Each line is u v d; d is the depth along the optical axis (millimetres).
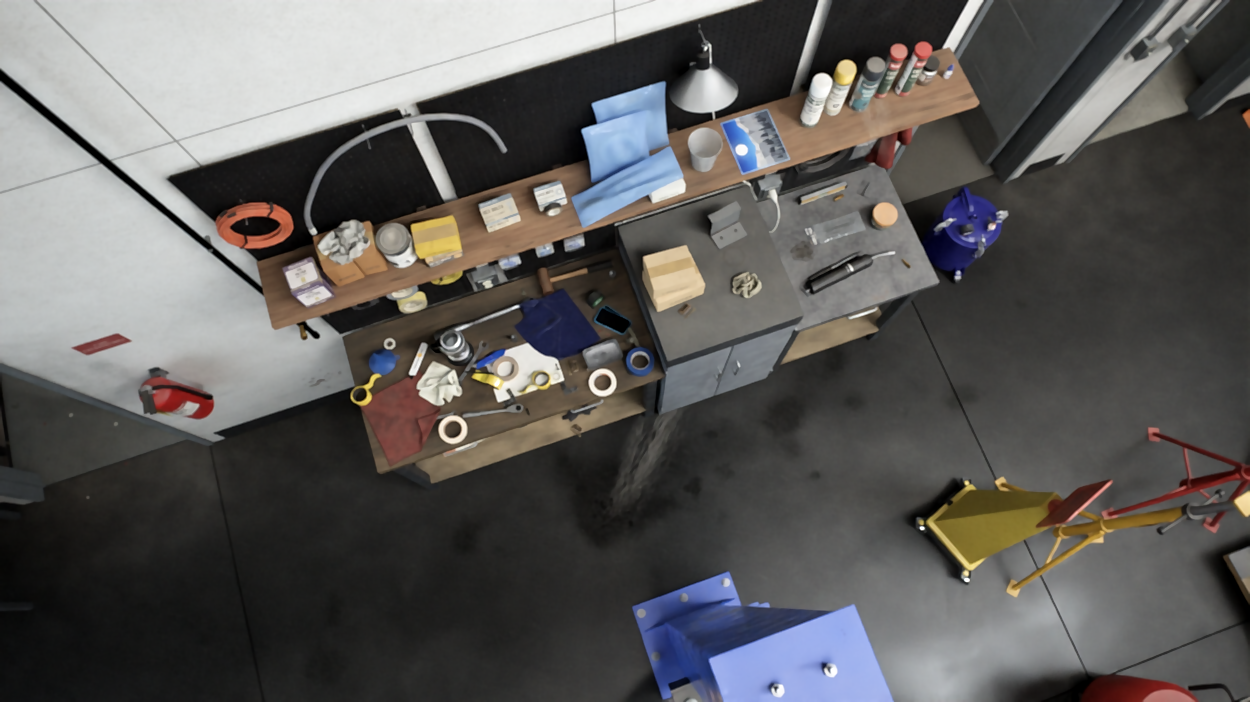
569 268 3765
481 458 4232
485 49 2290
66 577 4256
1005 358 4585
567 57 2439
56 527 4326
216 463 4420
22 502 4319
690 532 4321
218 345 3410
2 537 4311
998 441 4456
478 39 2243
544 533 4319
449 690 4107
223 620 4198
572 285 3742
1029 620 4201
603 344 3643
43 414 4493
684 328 3455
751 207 3609
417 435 3550
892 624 4195
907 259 3779
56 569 4267
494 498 4369
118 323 2981
